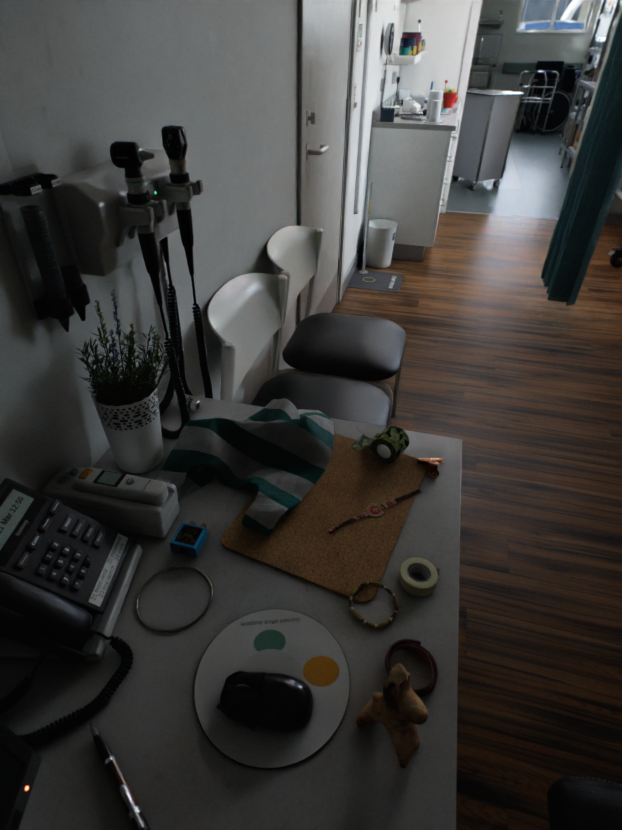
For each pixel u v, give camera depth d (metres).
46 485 0.845
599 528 1.839
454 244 4.282
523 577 1.666
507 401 2.462
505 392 2.524
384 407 1.613
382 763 0.594
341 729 0.621
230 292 1.444
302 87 1.837
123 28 0.880
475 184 5.687
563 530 1.827
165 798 0.565
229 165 1.374
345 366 1.804
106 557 0.762
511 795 1.198
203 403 1.152
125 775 0.581
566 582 1.655
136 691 0.652
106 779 0.578
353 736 0.615
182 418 1.018
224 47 1.246
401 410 2.390
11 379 0.755
